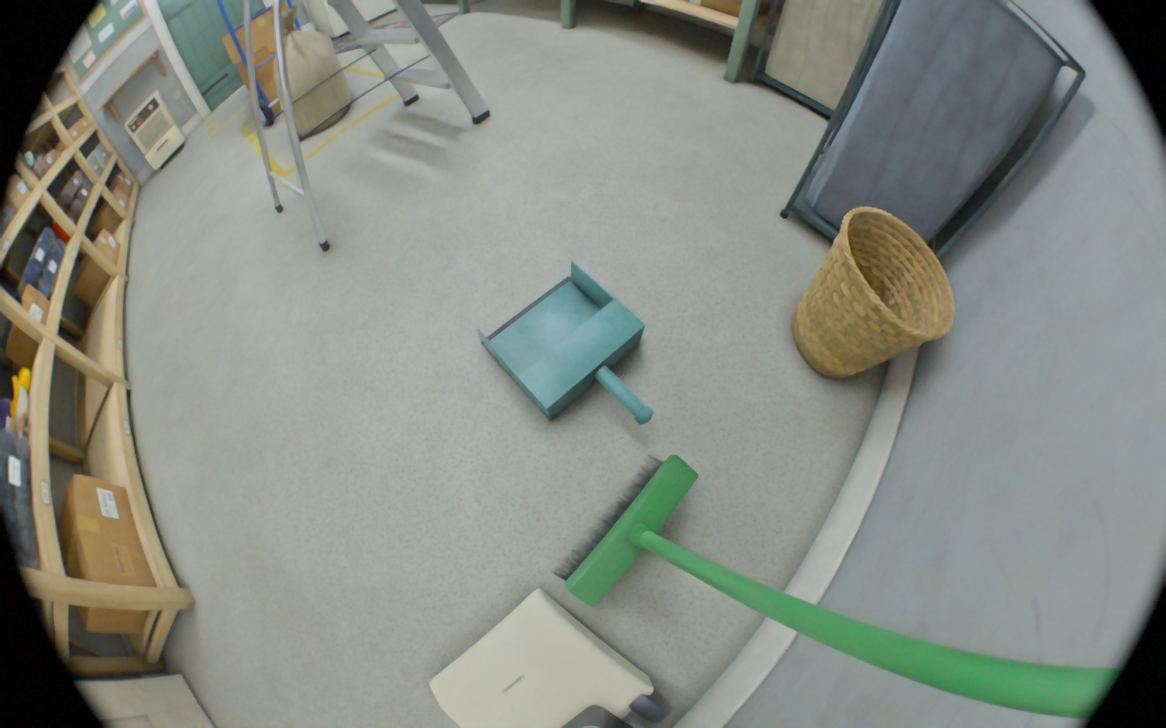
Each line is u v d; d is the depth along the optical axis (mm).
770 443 704
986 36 226
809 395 745
